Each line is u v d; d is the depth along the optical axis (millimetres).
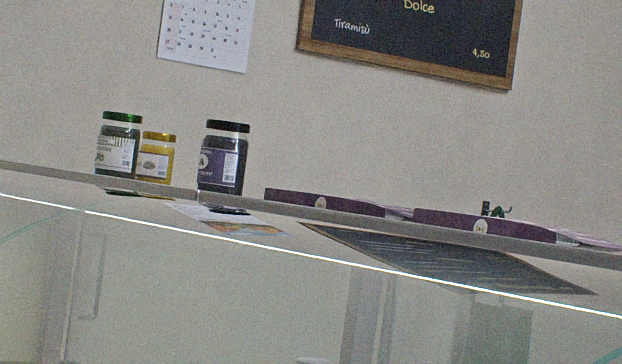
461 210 3638
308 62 3371
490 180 3681
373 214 2010
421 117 3553
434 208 3593
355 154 3457
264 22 3301
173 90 3191
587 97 3835
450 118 3600
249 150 3303
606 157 3886
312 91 3382
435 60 3540
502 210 3622
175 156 3205
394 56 3476
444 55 3554
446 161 3603
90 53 3082
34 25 3012
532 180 3754
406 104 3527
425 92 3554
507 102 3693
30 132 3023
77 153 3082
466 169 3638
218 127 2345
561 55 3778
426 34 3521
